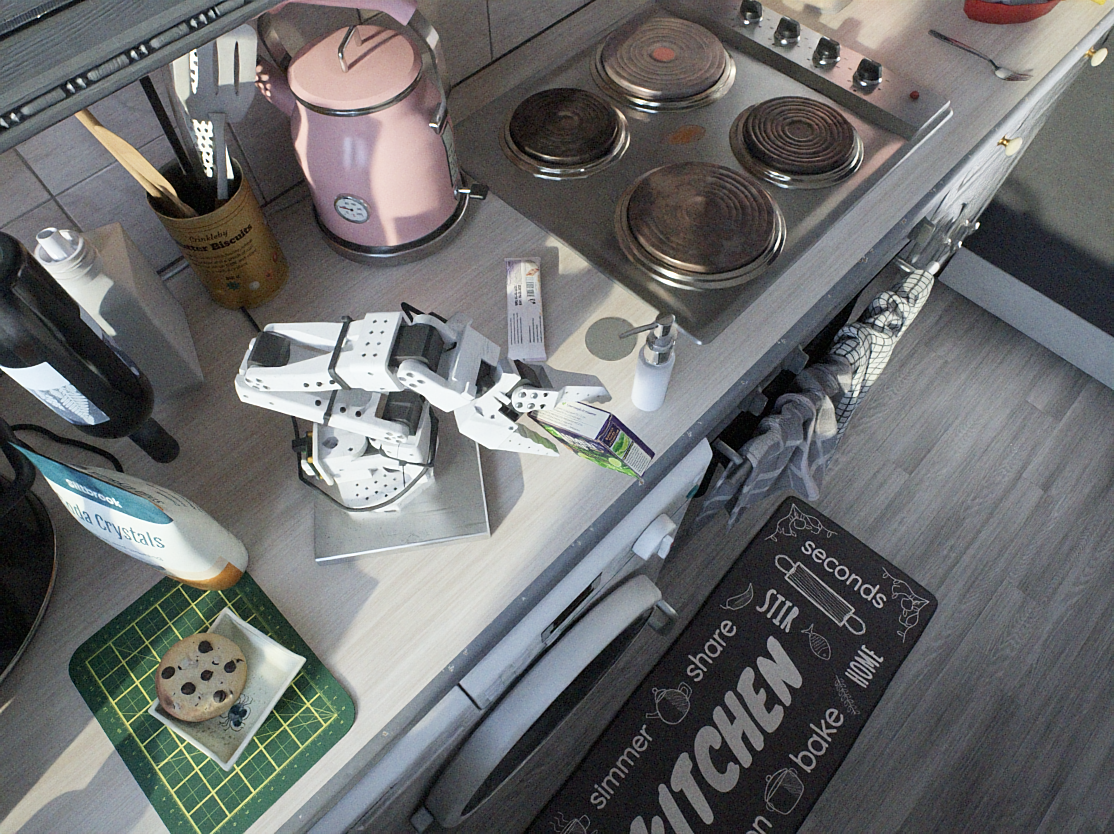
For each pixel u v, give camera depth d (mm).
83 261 620
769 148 933
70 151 711
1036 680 1486
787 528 1649
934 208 1090
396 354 508
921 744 1432
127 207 794
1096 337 1766
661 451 750
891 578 1588
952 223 1402
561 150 936
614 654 1178
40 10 359
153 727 624
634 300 845
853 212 908
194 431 770
